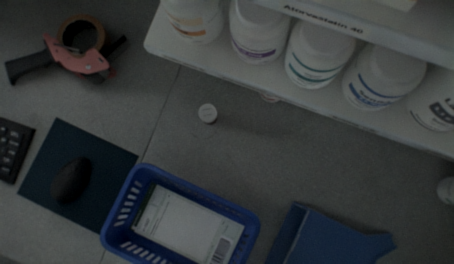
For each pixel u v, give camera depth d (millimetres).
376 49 425
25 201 925
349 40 428
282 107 921
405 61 422
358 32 292
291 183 898
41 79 961
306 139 909
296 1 283
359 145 901
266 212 893
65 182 886
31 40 975
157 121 933
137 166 846
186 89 939
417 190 882
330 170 897
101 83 946
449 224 869
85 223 908
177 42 556
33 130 932
